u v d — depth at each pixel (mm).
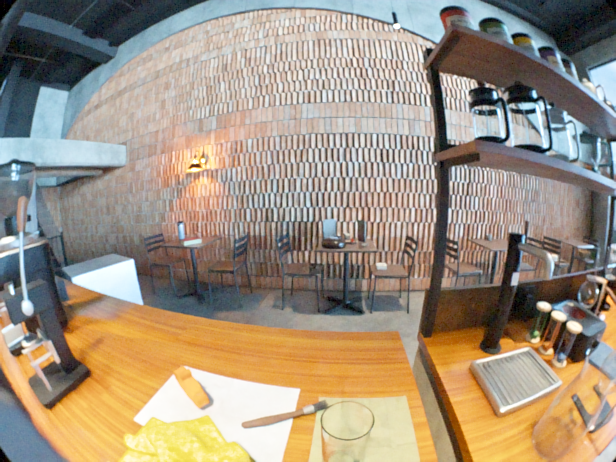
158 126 3033
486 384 317
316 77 2644
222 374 462
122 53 2792
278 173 2946
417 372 571
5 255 240
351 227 2947
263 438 299
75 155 2099
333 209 2930
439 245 510
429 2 2072
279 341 613
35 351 280
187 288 3130
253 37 2629
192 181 3106
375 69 2534
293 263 2879
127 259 1515
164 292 2924
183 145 3033
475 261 2814
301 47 2589
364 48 2485
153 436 218
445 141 466
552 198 2418
